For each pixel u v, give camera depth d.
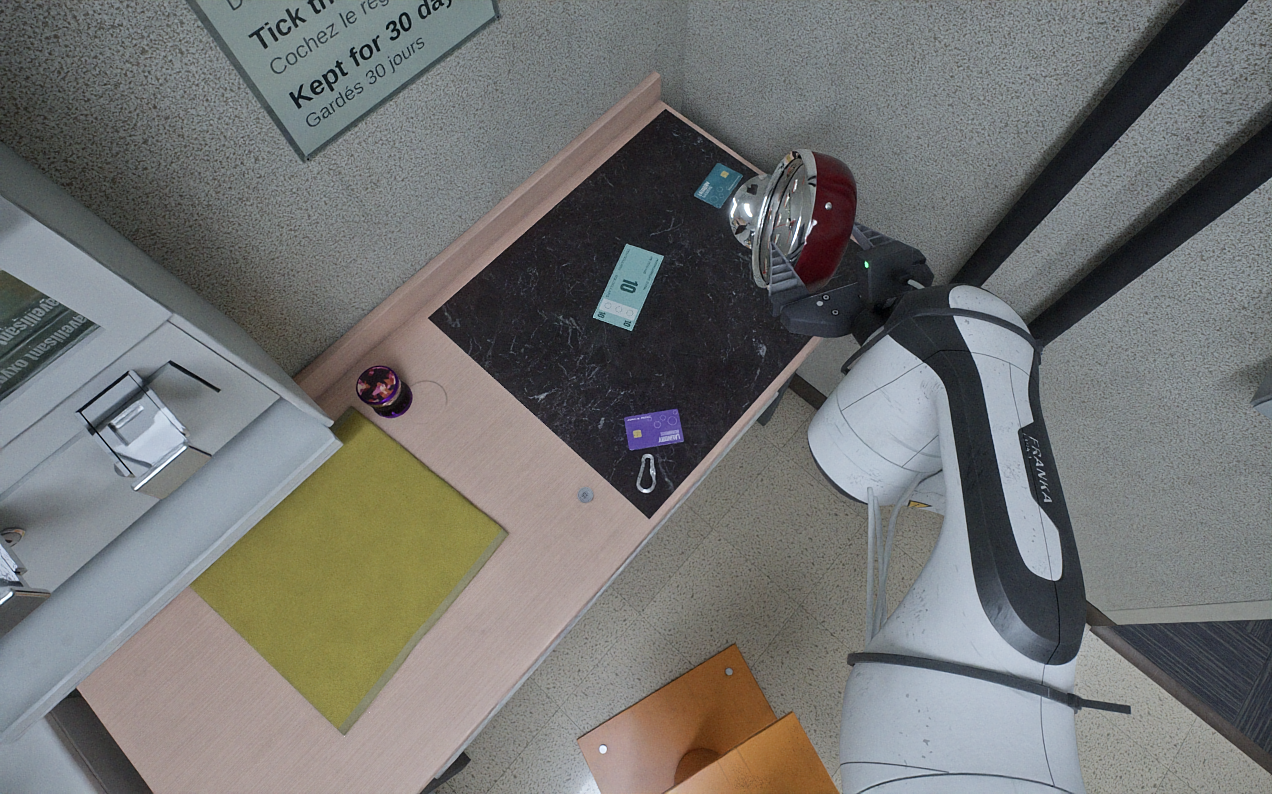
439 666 0.922
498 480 1.016
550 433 1.043
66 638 0.722
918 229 1.187
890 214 1.208
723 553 1.855
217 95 0.660
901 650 0.337
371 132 0.833
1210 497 1.161
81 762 0.873
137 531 0.763
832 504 1.904
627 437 1.038
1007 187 0.997
